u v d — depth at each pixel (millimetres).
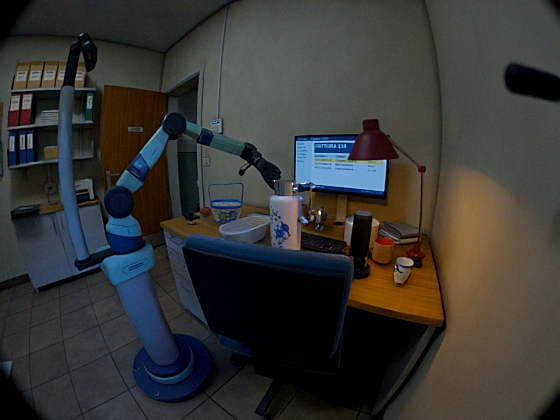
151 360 685
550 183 109
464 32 298
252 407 634
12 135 622
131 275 559
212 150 1741
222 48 1467
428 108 821
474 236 350
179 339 873
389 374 640
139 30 1397
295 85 1194
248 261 383
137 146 1915
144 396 548
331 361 531
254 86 1367
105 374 567
